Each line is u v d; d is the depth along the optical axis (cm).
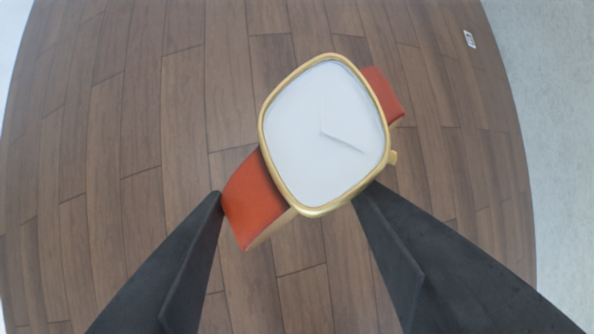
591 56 28.6
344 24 44.1
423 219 5.9
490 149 55.4
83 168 29.5
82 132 29.5
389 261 6.0
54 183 27.1
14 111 21.4
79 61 28.7
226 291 36.0
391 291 6.0
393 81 46.3
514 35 65.6
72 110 28.6
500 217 55.1
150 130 33.7
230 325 35.9
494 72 60.7
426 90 48.9
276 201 7.3
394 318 43.3
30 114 24.0
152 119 33.8
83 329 28.1
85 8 28.3
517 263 57.8
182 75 35.4
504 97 61.4
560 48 43.3
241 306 36.5
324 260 40.3
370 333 41.9
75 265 28.4
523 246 59.6
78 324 27.8
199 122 36.0
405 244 5.3
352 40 44.3
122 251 31.6
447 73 51.9
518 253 58.2
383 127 6.9
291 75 6.9
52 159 26.9
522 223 59.8
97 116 30.5
